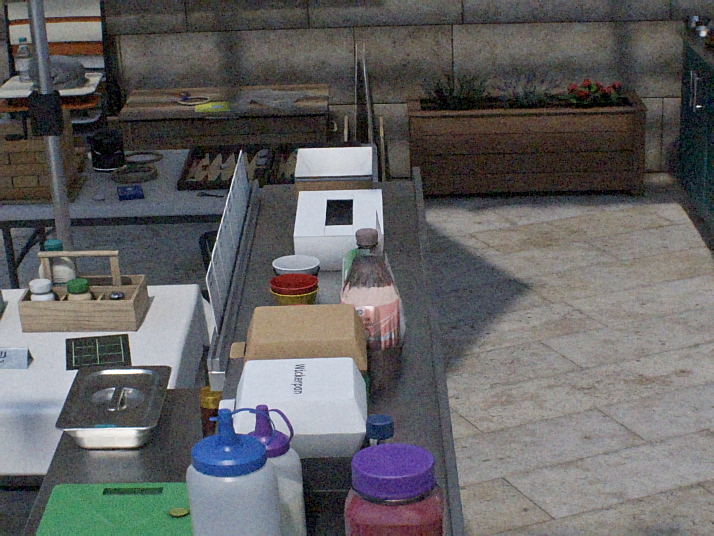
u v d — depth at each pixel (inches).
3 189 171.57
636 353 190.04
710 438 167.24
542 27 251.13
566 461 163.48
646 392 179.19
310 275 81.82
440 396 68.39
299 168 97.48
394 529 50.75
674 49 252.71
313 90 247.64
